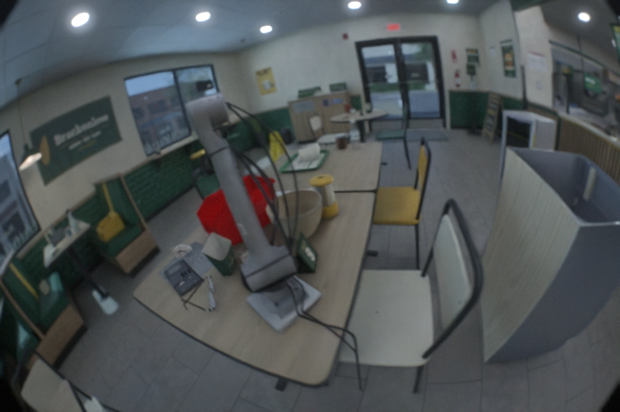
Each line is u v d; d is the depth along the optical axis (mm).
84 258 1911
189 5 1666
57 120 1410
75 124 1717
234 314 504
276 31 3926
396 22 3423
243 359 387
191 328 470
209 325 477
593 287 276
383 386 782
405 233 1743
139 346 1085
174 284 616
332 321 447
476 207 1782
